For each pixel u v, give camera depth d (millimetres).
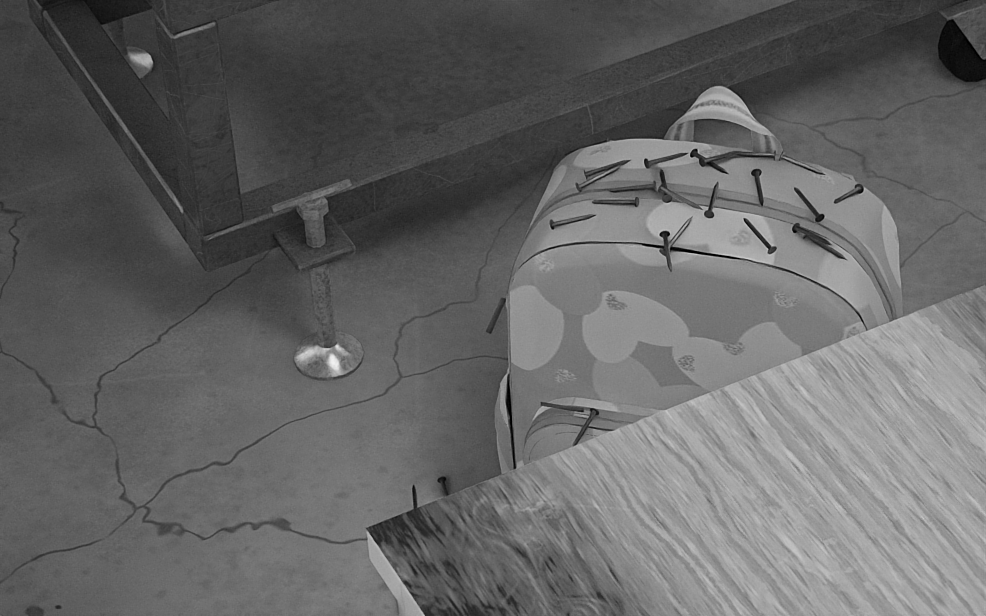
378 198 2826
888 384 1683
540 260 2399
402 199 2843
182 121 2652
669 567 1583
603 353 2451
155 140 2852
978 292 1738
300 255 2758
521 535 1601
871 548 1592
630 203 2386
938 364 1695
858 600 1565
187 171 2702
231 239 2765
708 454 1644
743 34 2962
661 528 1604
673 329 2413
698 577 1578
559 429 2475
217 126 2671
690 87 2945
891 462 1638
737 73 2966
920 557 1587
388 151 2835
